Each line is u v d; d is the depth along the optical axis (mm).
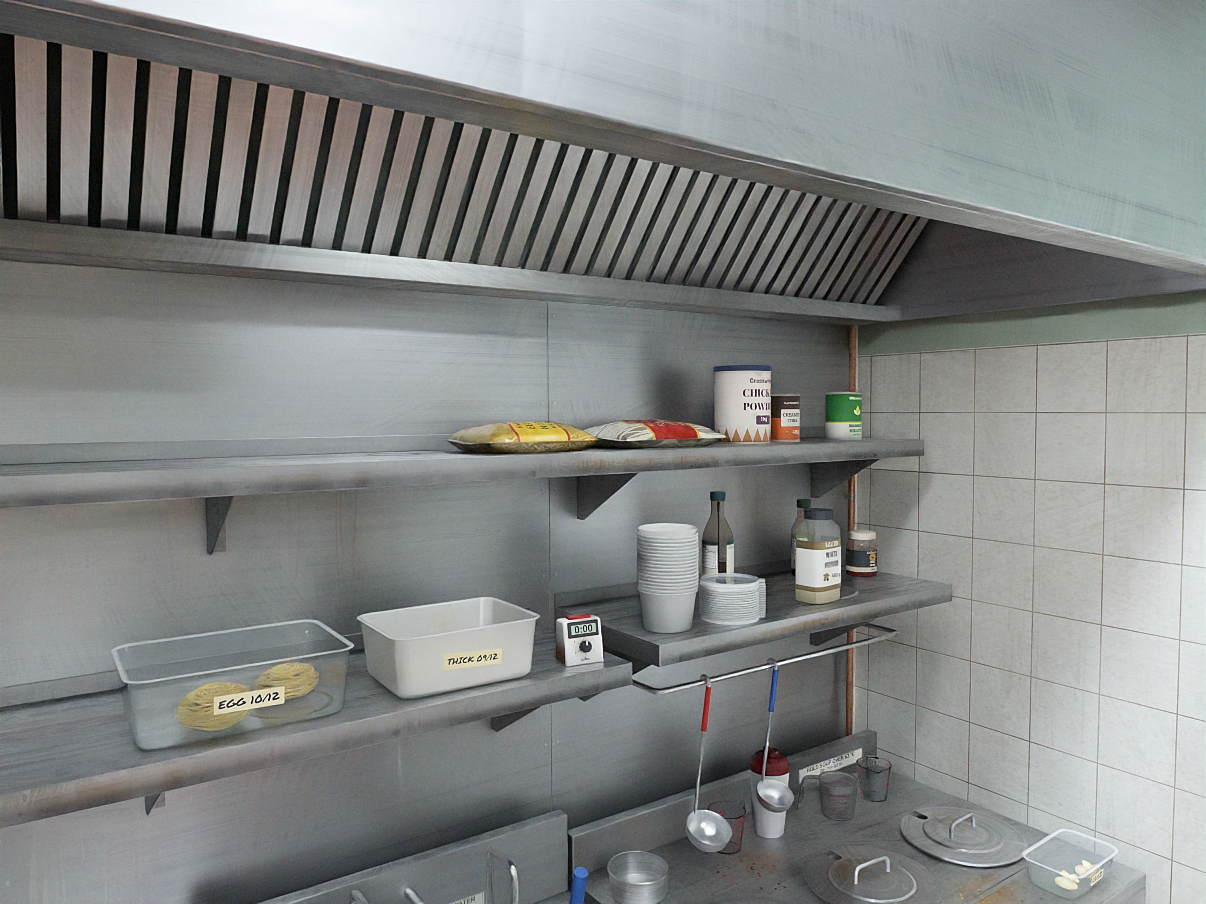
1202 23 1265
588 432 1718
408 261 1470
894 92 857
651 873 1740
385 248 1456
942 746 2151
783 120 769
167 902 1392
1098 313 1810
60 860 1303
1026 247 1894
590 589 1845
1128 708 1783
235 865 1451
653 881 1633
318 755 1170
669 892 1684
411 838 1633
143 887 1371
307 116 1247
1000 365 1996
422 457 1386
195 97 1162
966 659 2090
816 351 2232
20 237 1154
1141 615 1757
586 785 1862
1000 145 967
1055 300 1845
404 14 565
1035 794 1954
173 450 1373
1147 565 1745
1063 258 1828
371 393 1560
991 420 2018
